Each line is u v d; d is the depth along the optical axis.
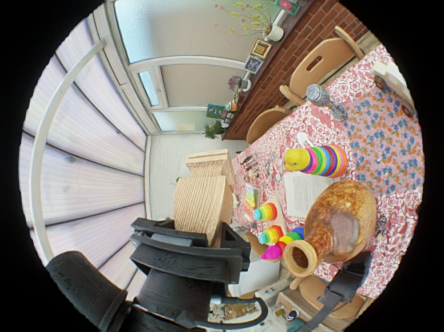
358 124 0.152
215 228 0.124
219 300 0.052
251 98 1.225
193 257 0.068
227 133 2.235
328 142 0.280
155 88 0.977
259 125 0.754
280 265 1.273
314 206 0.187
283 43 0.432
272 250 0.321
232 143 2.561
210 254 0.068
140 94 1.025
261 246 0.757
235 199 1.172
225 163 0.189
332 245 0.100
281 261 1.279
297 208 0.432
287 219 0.489
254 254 1.422
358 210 0.090
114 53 0.343
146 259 0.058
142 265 0.066
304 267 0.103
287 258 0.134
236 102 1.314
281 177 0.555
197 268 0.058
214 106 1.512
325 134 0.288
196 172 0.195
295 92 0.413
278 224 0.529
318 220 0.153
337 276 0.090
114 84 0.692
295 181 0.456
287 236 0.358
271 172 0.642
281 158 0.551
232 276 0.076
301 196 0.415
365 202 0.088
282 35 0.369
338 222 0.111
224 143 2.515
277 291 0.757
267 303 0.711
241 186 1.111
